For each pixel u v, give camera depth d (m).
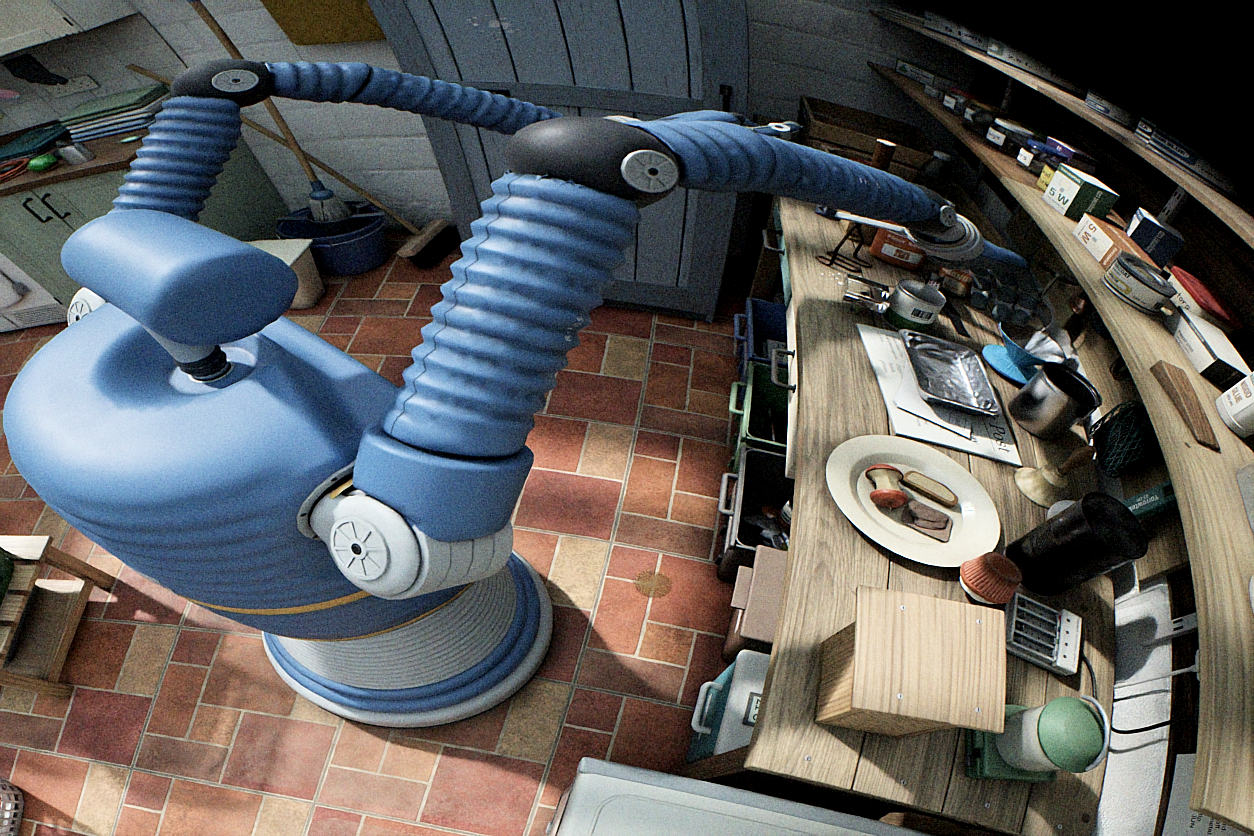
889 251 0.573
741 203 1.051
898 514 0.690
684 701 1.588
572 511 1.610
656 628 1.591
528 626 1.470
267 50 0.548
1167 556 0.493
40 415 0.561
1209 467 0.253
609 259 0.307
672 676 1.591
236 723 1.803
